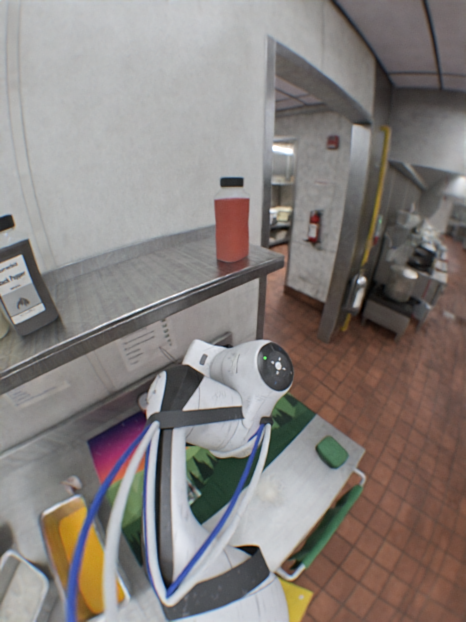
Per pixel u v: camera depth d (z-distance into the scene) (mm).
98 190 438
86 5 167
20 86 197
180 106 462
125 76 332
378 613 448
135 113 401
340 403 1740
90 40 230
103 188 444
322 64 678
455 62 591
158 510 137
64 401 569
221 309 941
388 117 1370
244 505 152
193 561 105
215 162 624
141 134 440
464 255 6671
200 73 438
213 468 595
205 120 530
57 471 496
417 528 804
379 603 495
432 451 1232
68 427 577
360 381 1930
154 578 90
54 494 430
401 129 1406
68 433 583
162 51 343
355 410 1667
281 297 3282
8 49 131
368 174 1465
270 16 424
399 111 1330
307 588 651
